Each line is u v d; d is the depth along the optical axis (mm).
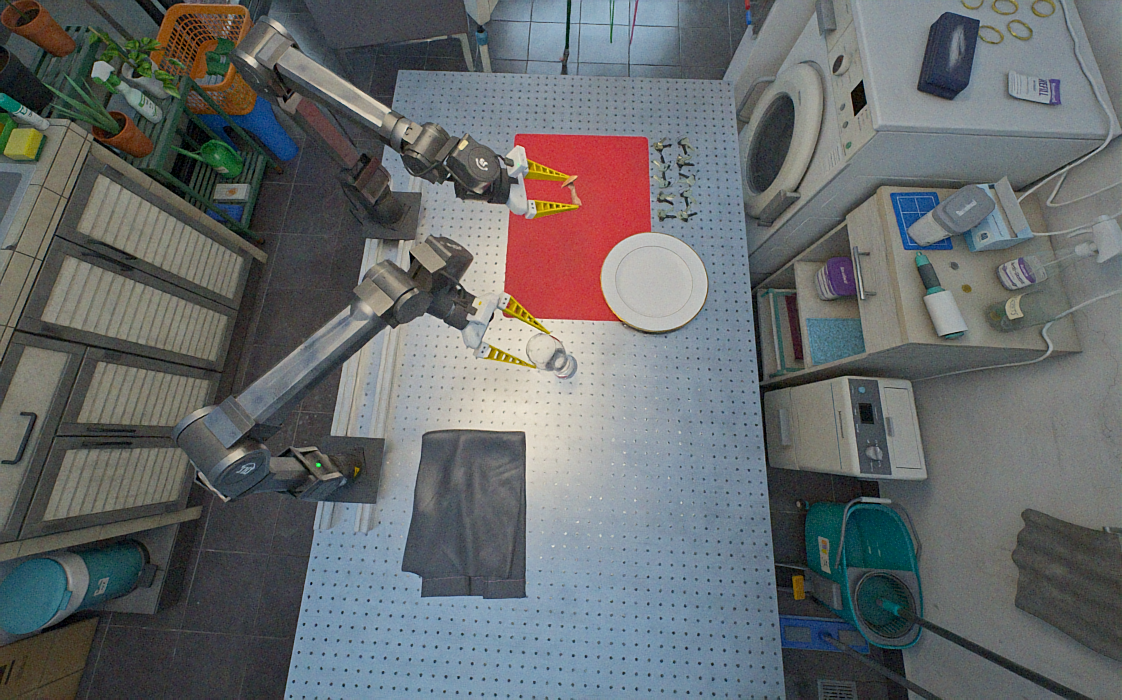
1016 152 981
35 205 1058
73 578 1265
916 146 981
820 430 1332
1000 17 999
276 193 2031
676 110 1099
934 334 988
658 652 774
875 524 1491
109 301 1254
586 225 1010
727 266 979
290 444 1714
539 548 823
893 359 1156
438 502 831
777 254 1549
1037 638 1043
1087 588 900
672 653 773
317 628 790
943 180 1091
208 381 1630
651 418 888
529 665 771
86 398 1207
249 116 1818
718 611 791
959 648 1235
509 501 838
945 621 1282
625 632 783
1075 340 981
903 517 1454
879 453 1152
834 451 1261
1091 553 901
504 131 1086
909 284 1022
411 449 875
